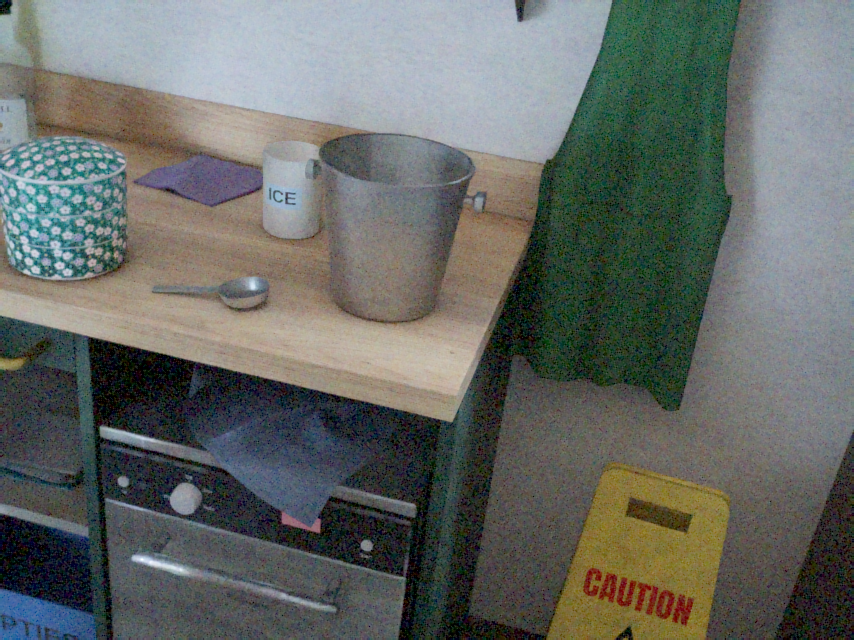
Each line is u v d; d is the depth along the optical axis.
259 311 1.280
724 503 1.547
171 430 1.367
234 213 1.553
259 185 1.656
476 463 1.563
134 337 1.236
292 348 1.206
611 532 1.606
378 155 1.347
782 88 1.484
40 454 1.571
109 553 1.462
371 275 1.248
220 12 1.655
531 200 1.645
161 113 1.748
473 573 1.990
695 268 1.540
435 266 1.270
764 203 1.566
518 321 1.691
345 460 1.347
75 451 1.587
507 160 1.625
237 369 1.217
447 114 1.633
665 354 1.634
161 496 1.378
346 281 1.274
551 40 1.538
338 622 1.405
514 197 1.650
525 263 1.647
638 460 1.832
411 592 1.418
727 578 1.897
